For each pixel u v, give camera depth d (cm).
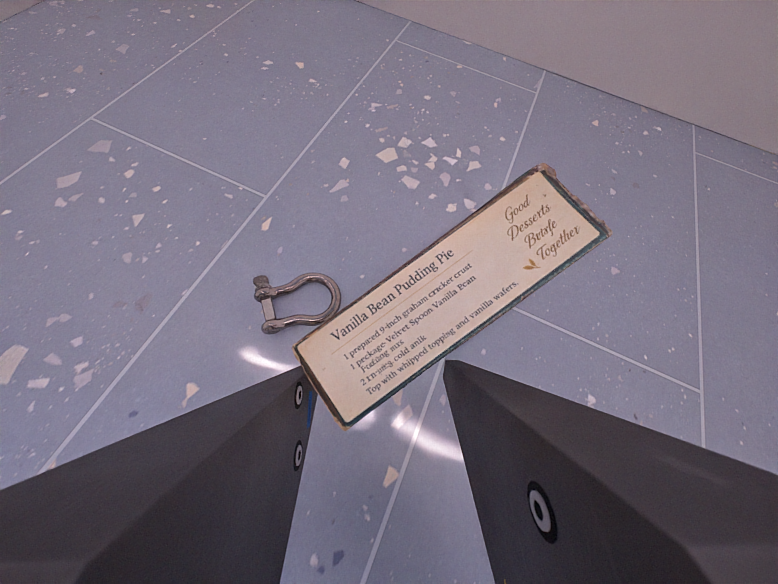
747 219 36.0
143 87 35.5
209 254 27.4
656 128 41.7
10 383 21.8
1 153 29.8
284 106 36.4
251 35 41.6
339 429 22.6
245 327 25.0
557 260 8.9
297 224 29.7
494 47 45.3
